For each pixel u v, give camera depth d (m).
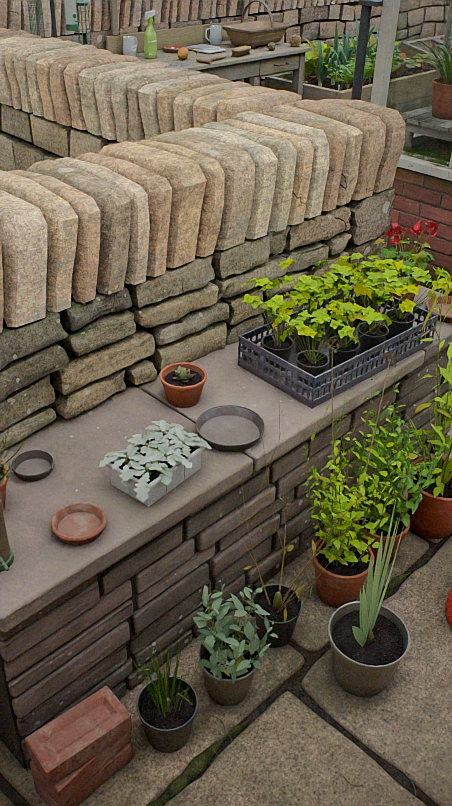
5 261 1.673
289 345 2.175
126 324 1.976
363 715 1.928
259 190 2.132
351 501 1.882
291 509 2.196
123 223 1.816
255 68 5.011
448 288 2.195
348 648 1.916
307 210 2.337
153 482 1.677
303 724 1.902
